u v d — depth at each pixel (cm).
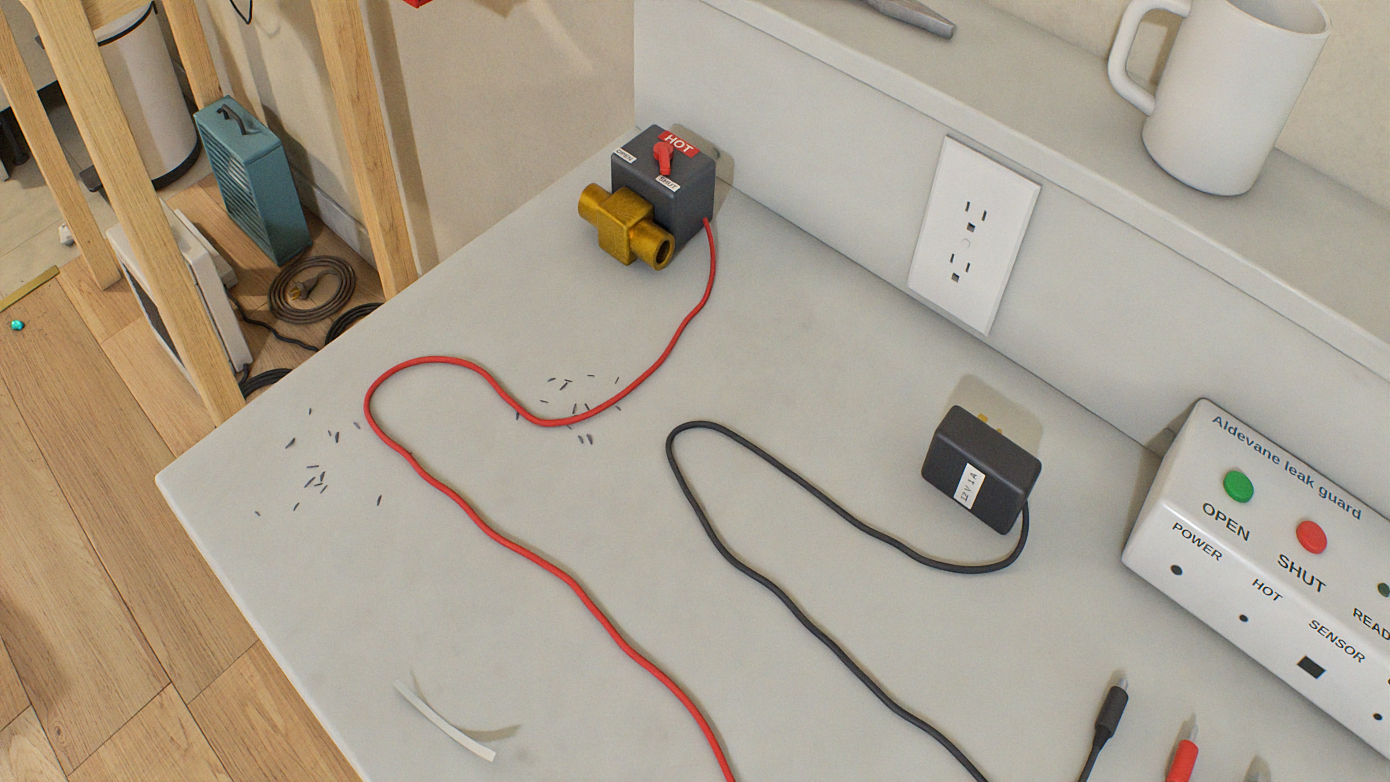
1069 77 54.5
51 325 163.8
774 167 66.1
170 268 107.6
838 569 48.7
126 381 155.4
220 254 178.1
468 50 113.2
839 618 46.9
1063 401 57.3
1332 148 49.7
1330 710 42.9
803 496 51.7
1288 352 45.0
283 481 50.9
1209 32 42.8
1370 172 48.7
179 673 121.4
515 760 41.5
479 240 65.2
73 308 166.9
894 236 61.2
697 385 56.9
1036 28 58.5
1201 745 42.7
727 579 48.1
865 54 54.9
